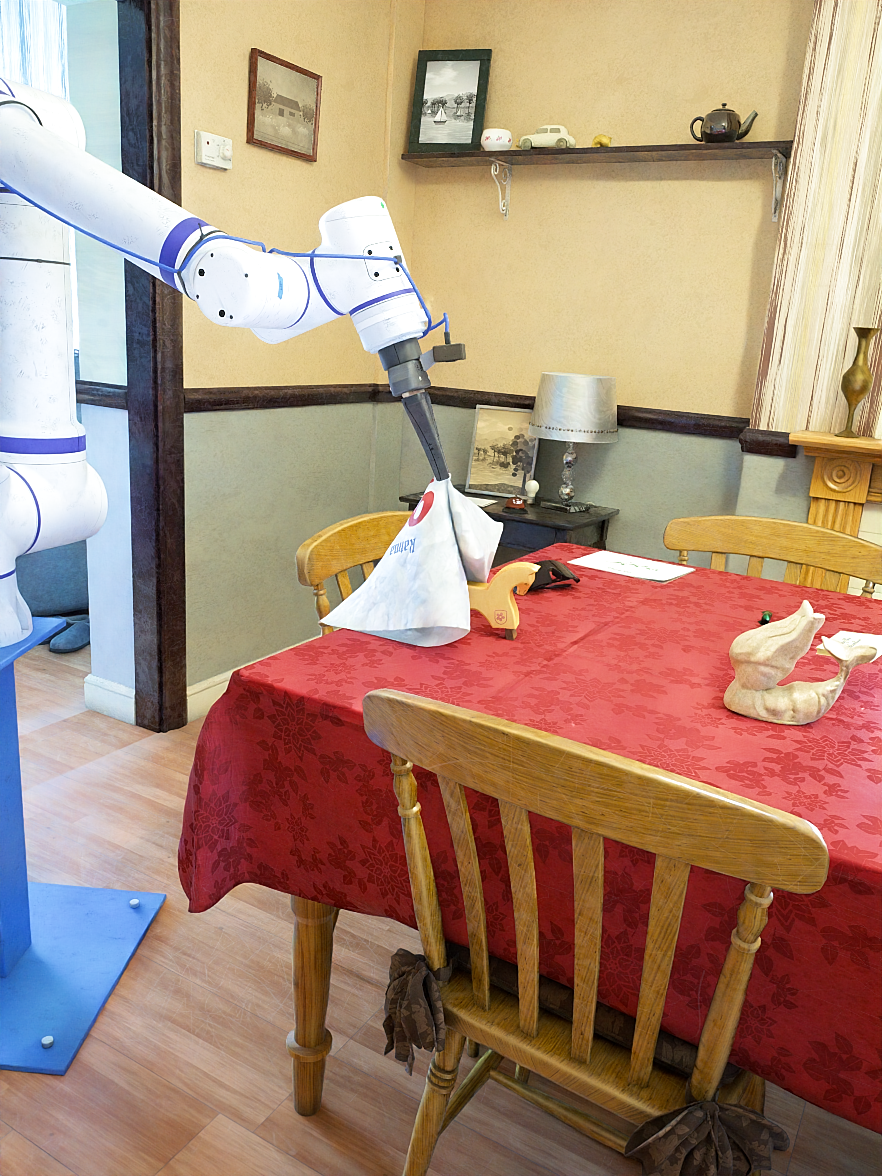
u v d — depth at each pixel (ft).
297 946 4.490
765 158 8.863
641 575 6.090
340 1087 4.977
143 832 7.268
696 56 9.019
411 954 3.693
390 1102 4.903
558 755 2.724
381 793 3.715
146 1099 4.819
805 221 7.725
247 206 8.668
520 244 10.299
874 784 3.355
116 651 9.099
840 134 7.471
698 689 4.164
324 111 9.324
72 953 5.802
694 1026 3.181
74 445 5.302
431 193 10.712
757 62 8.765
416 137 10.179
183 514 8.611
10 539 5.006
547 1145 4.708
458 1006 3.559
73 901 6.306
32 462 5.168
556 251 10.110
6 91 4.604
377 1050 5.248
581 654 4.519
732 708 3.903
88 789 7.856
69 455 5.283
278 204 9.015
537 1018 3.395
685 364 9.664
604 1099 3.230
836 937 2.904
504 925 3.516
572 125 9.749
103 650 9.195
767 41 8.688
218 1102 4.830
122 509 8.645
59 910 6.203
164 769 8.286
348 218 4.184
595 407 9.319
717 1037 2.919
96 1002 5.408
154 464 8.280
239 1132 4.662
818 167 7.597
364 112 9.863
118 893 6.425
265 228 8.926
